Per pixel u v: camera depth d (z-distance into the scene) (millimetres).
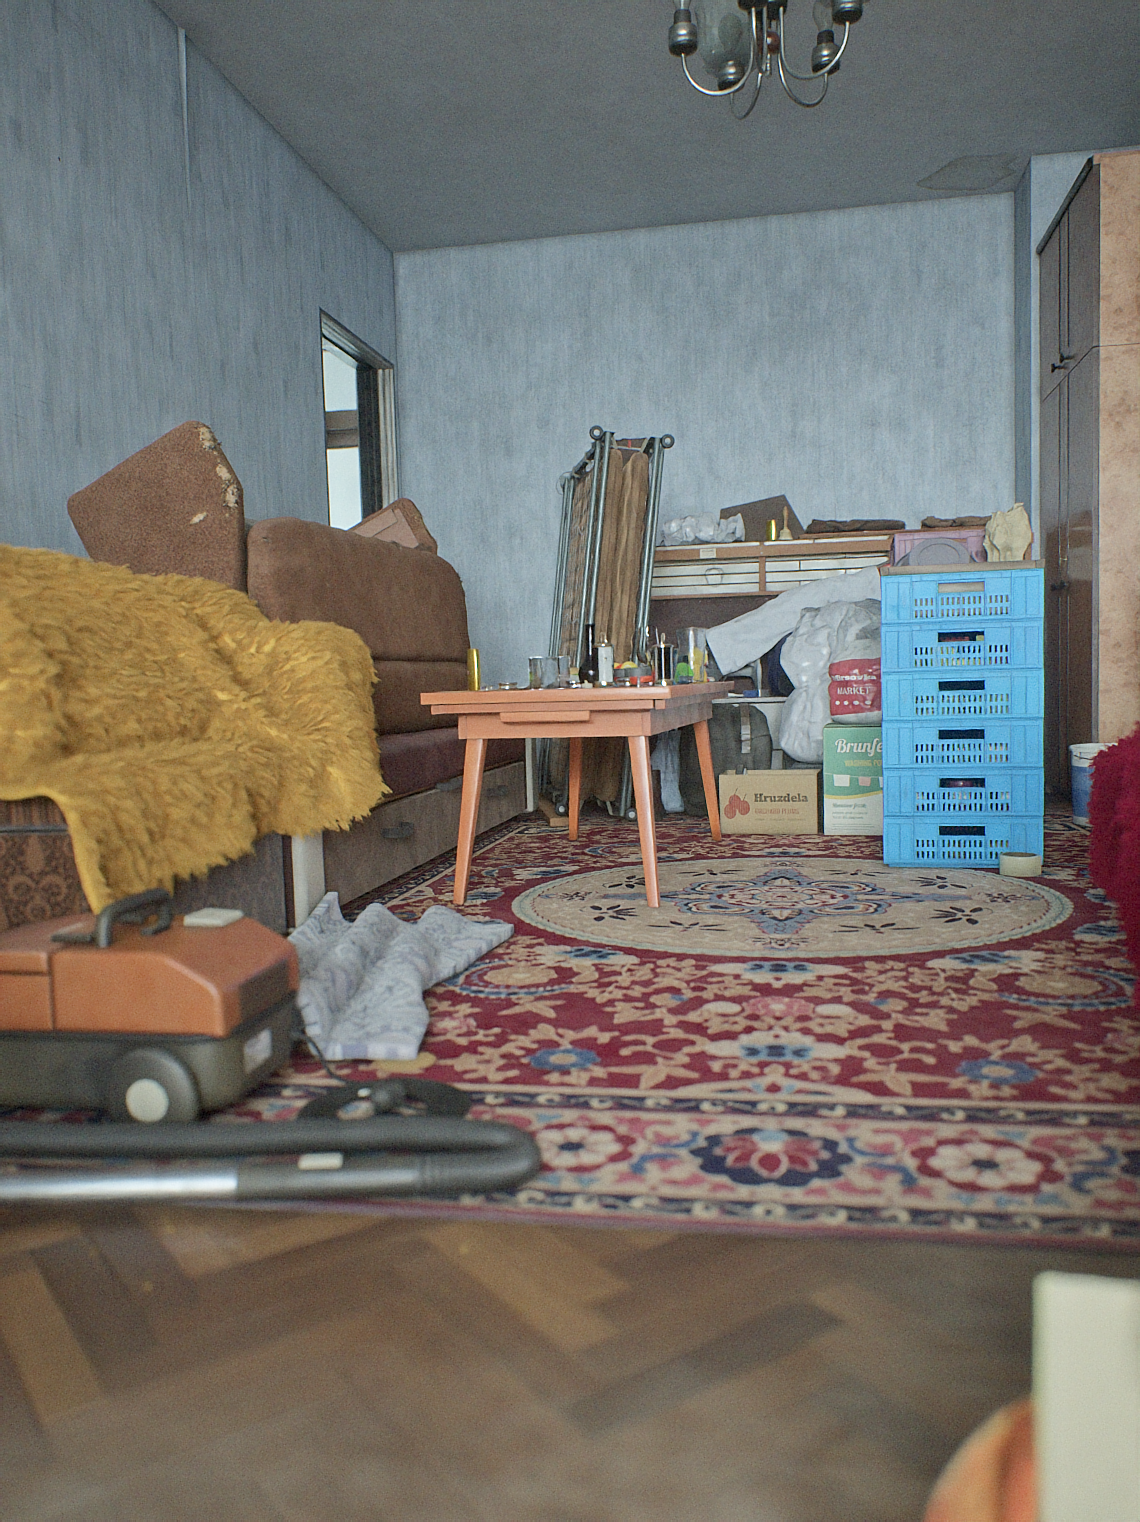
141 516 2903
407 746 3164
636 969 2195
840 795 3897
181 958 1417
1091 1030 1749
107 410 3360
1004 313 5354
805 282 5496
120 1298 1072
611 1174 1292
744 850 3633
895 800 3222
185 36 3833
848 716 3890
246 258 4242
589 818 4583
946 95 4396
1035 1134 1368
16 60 2985
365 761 2499
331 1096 1545
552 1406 896
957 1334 974
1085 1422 599
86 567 2218
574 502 5145
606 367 5688
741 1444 843
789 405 5551
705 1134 1397
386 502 5850
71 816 1660
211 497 2862
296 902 2424
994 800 3162
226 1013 1411
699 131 4628
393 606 3458
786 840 3823
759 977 2111
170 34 3739
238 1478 823
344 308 5177
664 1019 1870
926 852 3216
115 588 2205
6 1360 977
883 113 4524
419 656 3602
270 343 4429
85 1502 803
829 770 3900
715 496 5643
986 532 3227
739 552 5095
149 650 2229
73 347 3205
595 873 3288
